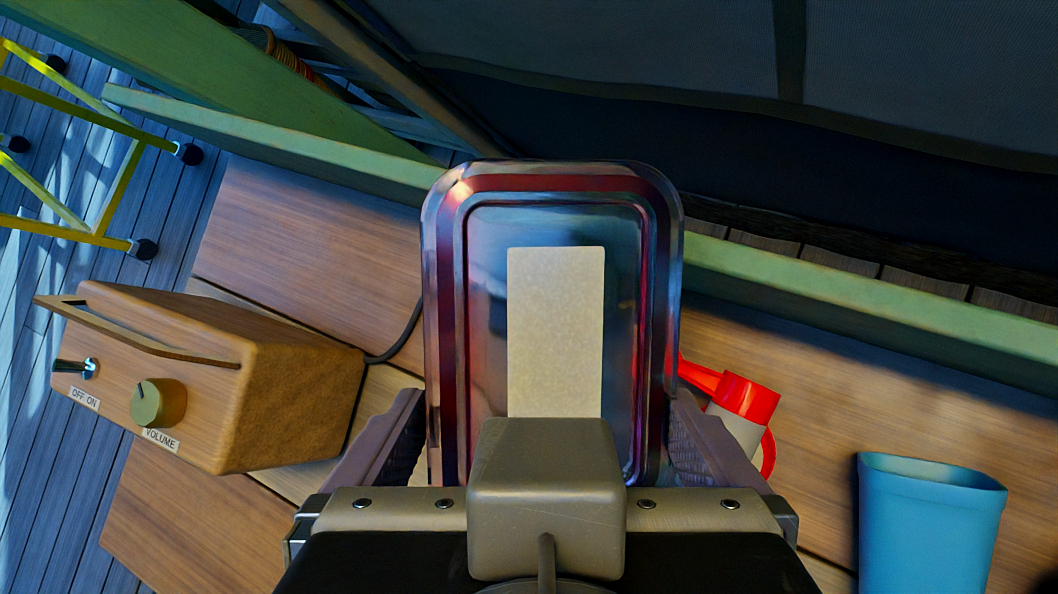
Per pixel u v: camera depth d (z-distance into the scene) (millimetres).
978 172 661
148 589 1785
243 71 718
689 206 1226
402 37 873
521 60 794
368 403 509
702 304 409
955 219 831
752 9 531
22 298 2255
